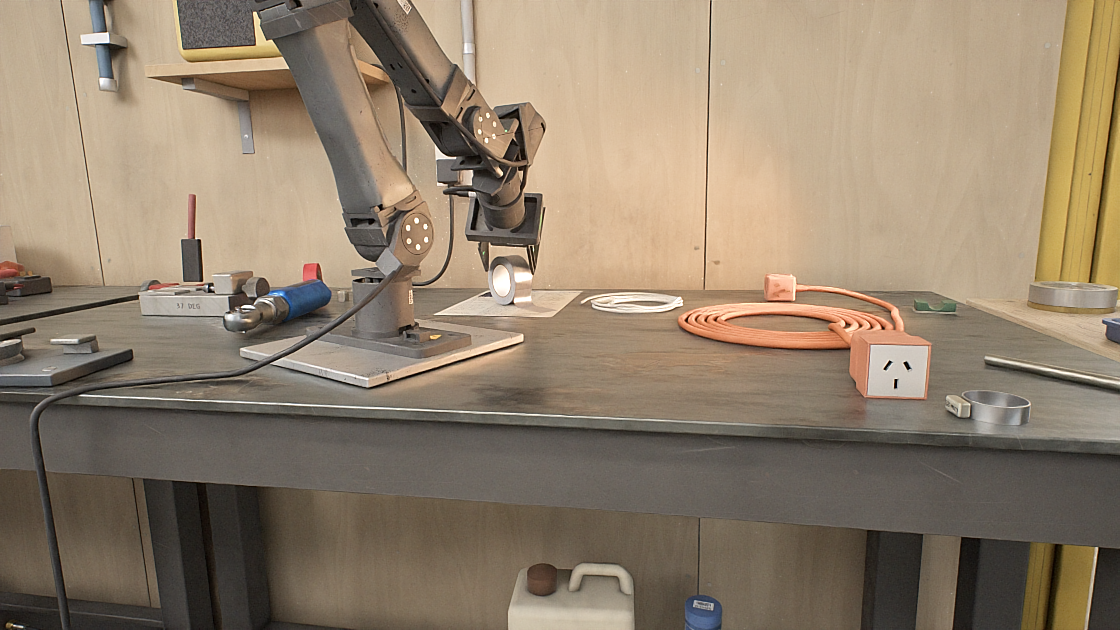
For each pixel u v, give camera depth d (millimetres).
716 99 1028
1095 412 450
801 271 1051
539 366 601
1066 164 981
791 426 436
